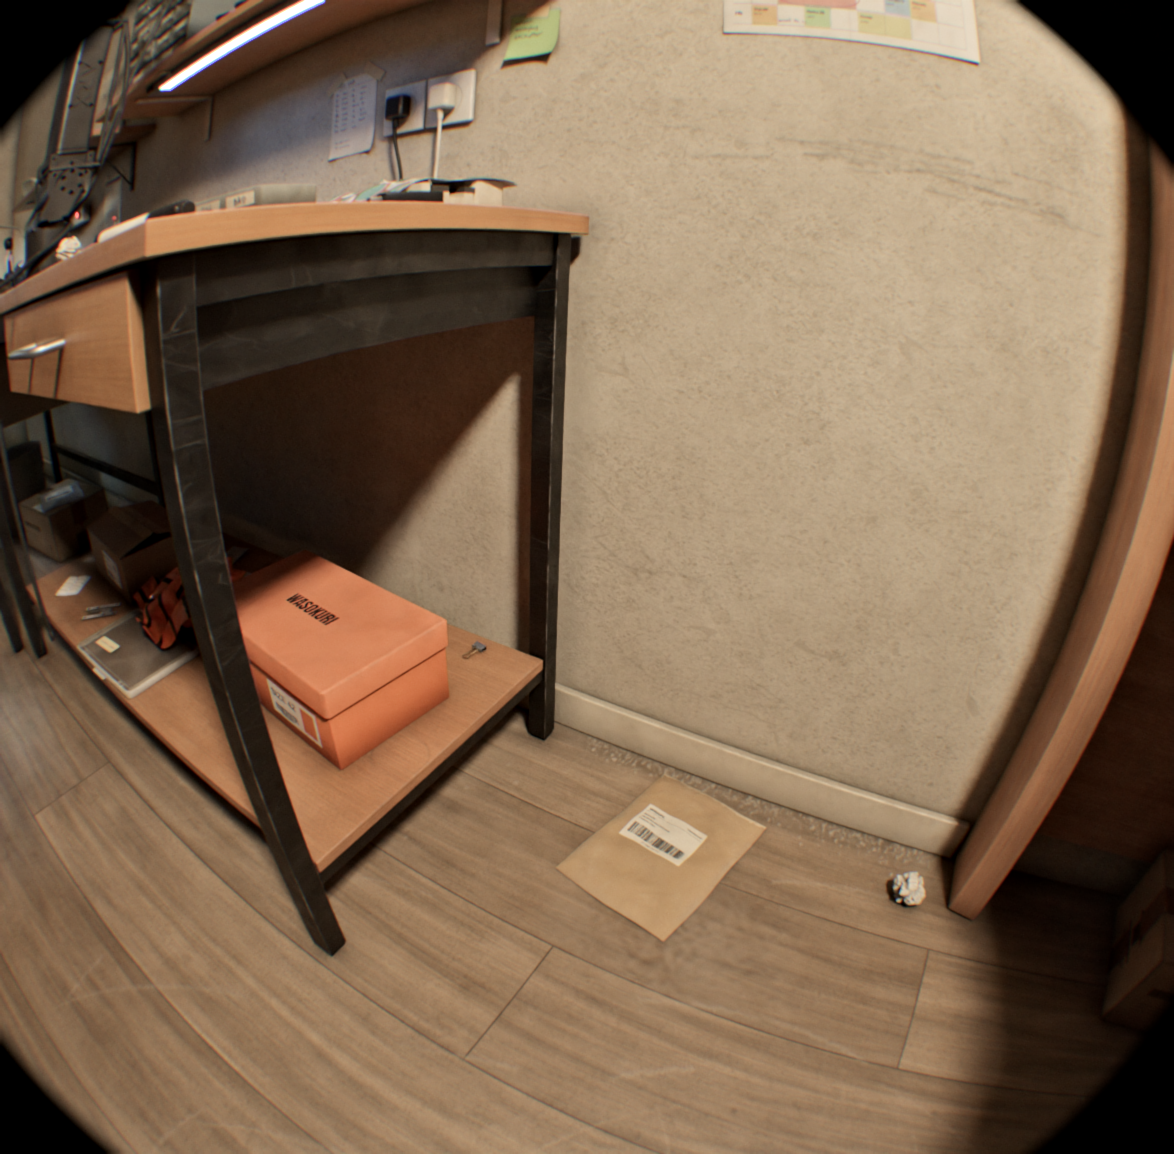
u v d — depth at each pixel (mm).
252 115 899
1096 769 631
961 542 664
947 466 641
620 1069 566
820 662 819
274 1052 534
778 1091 527
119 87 1061
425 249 529
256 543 1375
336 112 817
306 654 740
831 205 585
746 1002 639
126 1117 390
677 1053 583
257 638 761
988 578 660
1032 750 627
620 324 771
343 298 495
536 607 935
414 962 677
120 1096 412
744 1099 523
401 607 843
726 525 813
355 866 797
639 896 776
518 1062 570
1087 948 605
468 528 1029
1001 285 525
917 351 608
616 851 841
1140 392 457
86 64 371
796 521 763
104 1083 418
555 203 738
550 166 717
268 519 1312
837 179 567
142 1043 489
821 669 822
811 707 851
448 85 691
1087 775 641
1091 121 369
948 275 553
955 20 393
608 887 790
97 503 1582
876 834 857
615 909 764
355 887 766
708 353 733
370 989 635
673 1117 510
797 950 700
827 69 506
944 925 703
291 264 414
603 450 857
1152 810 592
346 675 710
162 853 754
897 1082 510
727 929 736
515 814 905
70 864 688
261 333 436
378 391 1010
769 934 725
